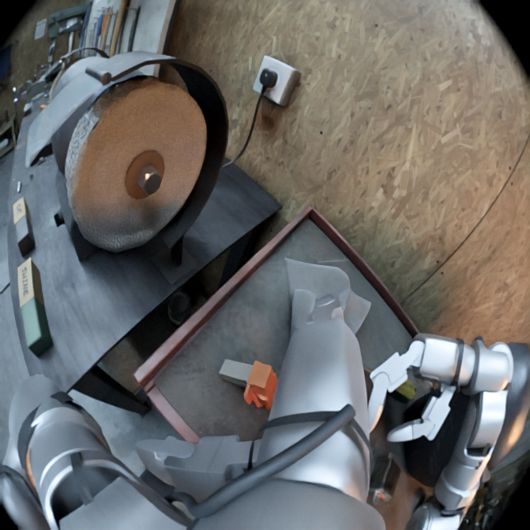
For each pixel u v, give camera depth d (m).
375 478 0.186
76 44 0.885
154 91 0.105
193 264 0.335
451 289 0.336
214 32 0.381
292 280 0.336
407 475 0.205
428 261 0.361
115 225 0.157
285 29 0.300
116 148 0.111
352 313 0.332
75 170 0.087
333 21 0.236
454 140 0.213
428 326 0.414
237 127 0.518
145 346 0.778
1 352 0.408
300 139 0.437
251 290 0.296
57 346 0.174
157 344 0.806
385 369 0.162
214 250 0.372
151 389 0.182
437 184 0.282
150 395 0.178
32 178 0.251
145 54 0.085
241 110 0.483
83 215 0.115
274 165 0.513
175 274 0.312
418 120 0.252
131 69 0.070
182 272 0.319
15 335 0.538
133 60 0.073
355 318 0.323
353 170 0.397
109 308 0.241
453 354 0.117
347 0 0.185
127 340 0.752
